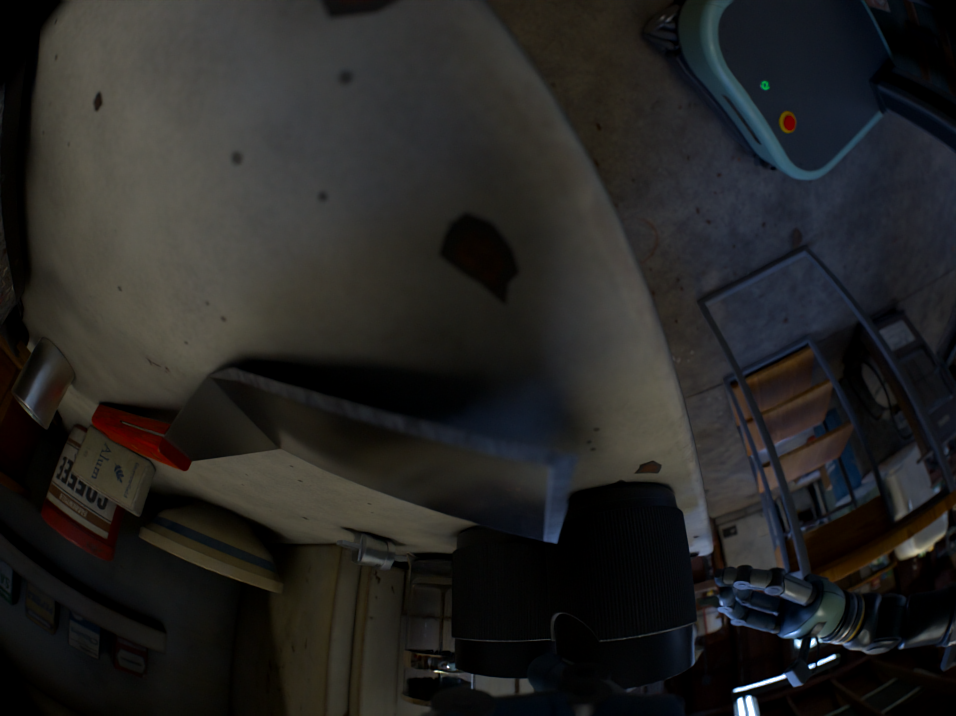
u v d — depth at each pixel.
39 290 0.061
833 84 0.296
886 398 0.976
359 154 0.057
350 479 0.140
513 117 0.053
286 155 0.055
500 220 0.069
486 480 0.086
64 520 0.120
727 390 1.432
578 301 0.086
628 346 0.098
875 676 1.054
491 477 0.084
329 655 0.244
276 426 0.120
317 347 0.099
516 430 0.133
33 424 0.121
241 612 0.362
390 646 0.288
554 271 0.079
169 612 0.269
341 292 0.083
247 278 0.078
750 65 0.344
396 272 0.079
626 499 0.168
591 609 0.139
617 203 0.860
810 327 1.152
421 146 0.057
